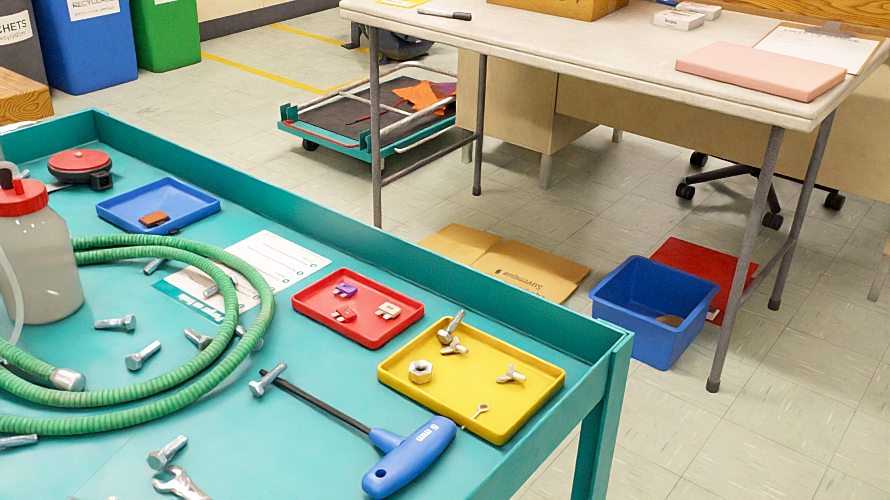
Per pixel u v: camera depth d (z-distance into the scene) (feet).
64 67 11.177
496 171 9.623
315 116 9.802
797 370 6.504
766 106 4.877
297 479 1.917
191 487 1.870
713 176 9.007
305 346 2.358
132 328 2.391
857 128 6.845
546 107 8.654
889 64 6.514
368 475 1.859
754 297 7.406
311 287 2.566
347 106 10.125
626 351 2.199
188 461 1.959
